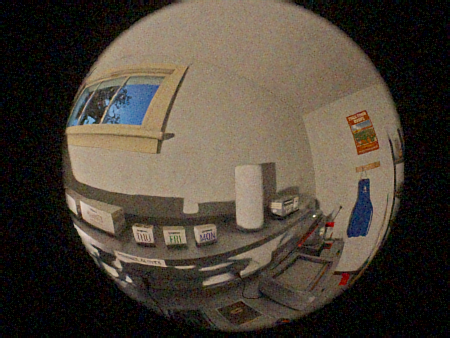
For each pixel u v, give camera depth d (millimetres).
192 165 499
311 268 295
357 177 692
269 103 995
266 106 945
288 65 667
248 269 503
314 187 1230
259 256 572
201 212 471
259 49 548
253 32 370
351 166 792
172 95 479
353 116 701
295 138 1126
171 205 408
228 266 440
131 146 339
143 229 183
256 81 954
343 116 856
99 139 219
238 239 309
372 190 433
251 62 708
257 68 776
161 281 212
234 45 521
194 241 276
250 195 405
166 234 214
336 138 1004
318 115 1238
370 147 507
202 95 602
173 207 411
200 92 598
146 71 407
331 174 1061
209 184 524
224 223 481
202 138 552
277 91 1071
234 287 384
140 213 318
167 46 389
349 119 772
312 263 339
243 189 419
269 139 840
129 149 331
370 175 500
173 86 486
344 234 631
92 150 189
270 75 846
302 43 351
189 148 507
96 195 178
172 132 473
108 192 238
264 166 745
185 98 537
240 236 333
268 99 1010
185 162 484
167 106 457
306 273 271
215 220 485
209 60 671
